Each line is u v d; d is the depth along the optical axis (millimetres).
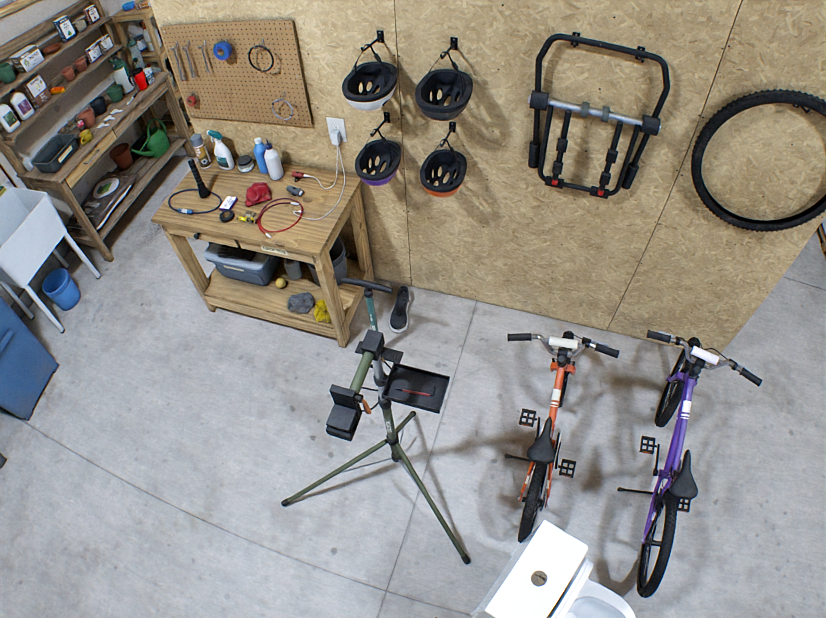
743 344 2817
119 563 2158
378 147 2239
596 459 2467
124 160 3589
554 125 1925
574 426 2578
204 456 2524
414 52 1838
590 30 1545
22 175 2737
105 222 3307
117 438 2573
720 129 1659
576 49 1625
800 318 2910
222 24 1895
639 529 2238
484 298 3007
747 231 1982
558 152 1915
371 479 2453
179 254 2606
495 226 2498
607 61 1621
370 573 2183
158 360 2873
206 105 2325
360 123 2212
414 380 1744
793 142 1559
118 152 3644
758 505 2236
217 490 2416
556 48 1649
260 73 2084
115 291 3201
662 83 1608
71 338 2981
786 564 2035
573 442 2527
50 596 2026
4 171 2650
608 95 1733
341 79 2036
